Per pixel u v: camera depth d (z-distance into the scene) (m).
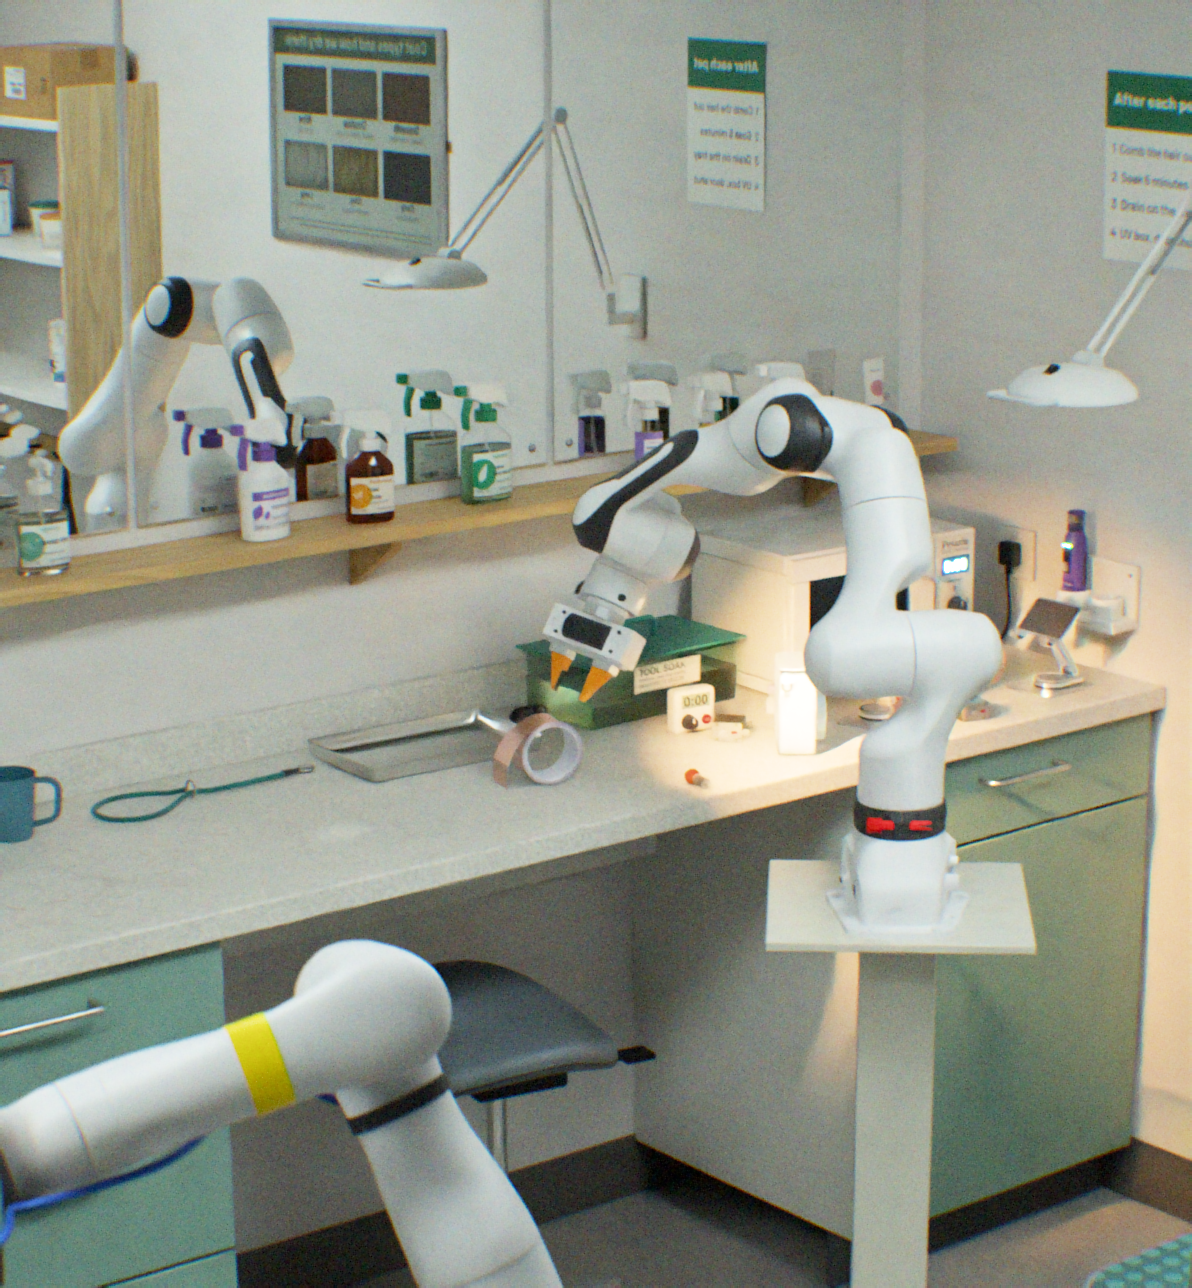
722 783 4.598
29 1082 3.942
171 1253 4.127
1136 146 4.976
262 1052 2.115
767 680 5.040
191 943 4.033
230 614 4.671
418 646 4.896
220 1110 2.113
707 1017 5.164
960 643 4.081
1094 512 5.182
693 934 5.158
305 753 4.755
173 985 4.051
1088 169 5.068
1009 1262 5.115
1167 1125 5.266
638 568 4.533
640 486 4.431
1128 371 5.073
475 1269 2.176
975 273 5.305
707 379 5.027
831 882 4.281
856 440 4.155
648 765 4.689
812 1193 5.025
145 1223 4.092
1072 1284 5.030
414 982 2.148
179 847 4.312
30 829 4.341
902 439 4.156
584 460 5.028
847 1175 4.951
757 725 4.896
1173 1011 5.216
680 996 5.211
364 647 4.833
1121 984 5.216
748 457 4.338
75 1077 2.108
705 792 4.556
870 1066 4.211
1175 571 5.063
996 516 5.360
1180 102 4.889
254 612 4.697
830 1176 4.984
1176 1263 3.256
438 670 4.929
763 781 4.607
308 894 4.133
